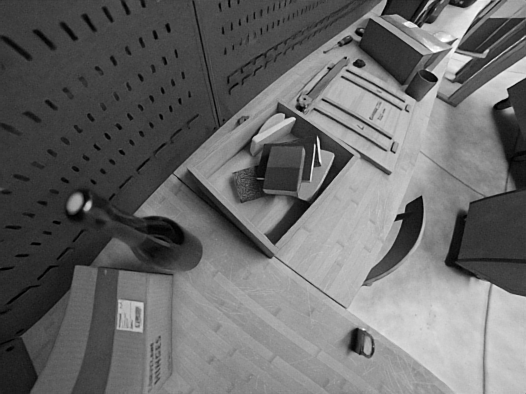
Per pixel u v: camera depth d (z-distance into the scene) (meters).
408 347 1.059
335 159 0.487
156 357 0.291
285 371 0.340
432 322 1.110
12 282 0.282
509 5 1.680
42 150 0.221
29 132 0.200
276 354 0.356
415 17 0.694
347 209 0.478
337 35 0.826
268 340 0.368
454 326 1.096
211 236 0.457
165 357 0.322
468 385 0.990
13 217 0.233
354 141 0.536
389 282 1.241
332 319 0.381
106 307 0.286
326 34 0.733
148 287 0.308
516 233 0.947
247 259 0.436
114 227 0.192
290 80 0.665
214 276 0.422
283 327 0.378
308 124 0.472
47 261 0.313
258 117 0.477
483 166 1.613
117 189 0.389
